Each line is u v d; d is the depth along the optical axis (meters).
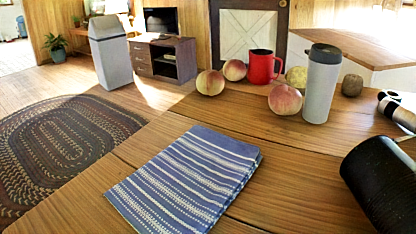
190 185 0.287
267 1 1.955
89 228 0.207
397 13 1.195
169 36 2.441
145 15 2.433
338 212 0.233
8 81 2.250
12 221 0.728
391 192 0.177
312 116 0.439
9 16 5.259
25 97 1.857
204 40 2.427
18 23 5.328
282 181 0.301
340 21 1.702
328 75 0.395
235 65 0.644
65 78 2.425
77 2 3.432
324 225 0.218
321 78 0.402
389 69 0.677
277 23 1.976
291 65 1.370
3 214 0.754
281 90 0.463
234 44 2.279
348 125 0.427
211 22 2.311
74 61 3.124
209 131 0.402
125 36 2.152
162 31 2.379
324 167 0.320
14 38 5.476
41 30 2.867
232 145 0.366
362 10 1.587
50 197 0.240
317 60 0.397
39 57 2.875
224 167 0.323
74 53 3.340
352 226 0.210
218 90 0.565
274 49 2.086
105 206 0.243
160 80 2.404
